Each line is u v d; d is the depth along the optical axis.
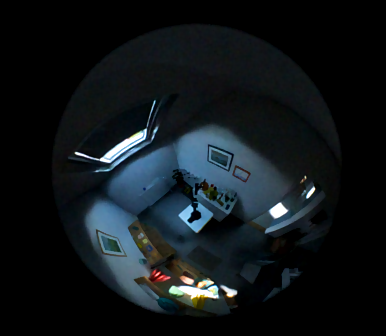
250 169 0.927
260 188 0.929
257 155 0.761
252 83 0.184
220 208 1.288
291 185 0.495
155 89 0.214
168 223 1.798
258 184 0.930
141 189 1.708
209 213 1.413
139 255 0.528
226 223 1.738
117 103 0.127
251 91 0.334
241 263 0.775
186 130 1.347
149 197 1.872
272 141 0.540
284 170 0.543
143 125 0.646
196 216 1.313
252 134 0.678
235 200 1.363
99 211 0.423
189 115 0.937
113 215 0.762
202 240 1.471
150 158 1.609
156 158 1.735
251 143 0.745
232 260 0.928
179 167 2.452
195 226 1.243
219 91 0.460
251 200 1.166
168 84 0.221
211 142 1.149
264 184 0.851
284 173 0.553
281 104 0.228
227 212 1.219
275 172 0.657
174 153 2.095
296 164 0.375
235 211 1.697
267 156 0.666
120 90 0.078
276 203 0.753
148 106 0.405
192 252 1.231
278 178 0.646
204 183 1.548
